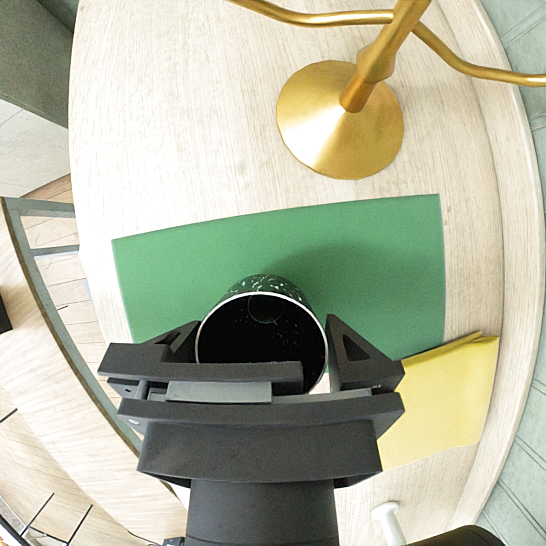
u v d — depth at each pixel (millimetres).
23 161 676
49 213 524
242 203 217
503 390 222
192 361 126
